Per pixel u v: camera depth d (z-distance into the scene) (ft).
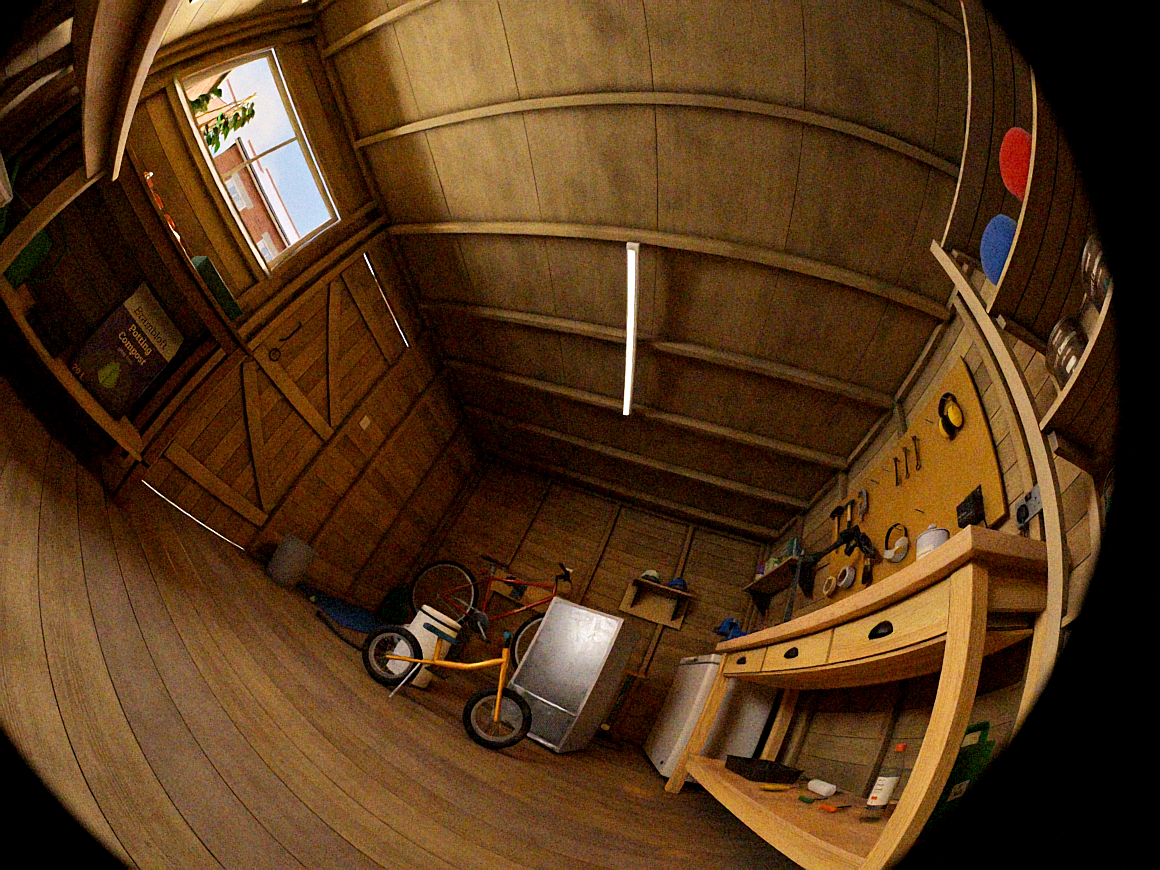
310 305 6.457
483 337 9.034
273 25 3.360
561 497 12.629
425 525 11.738
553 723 4.663
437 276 8.156
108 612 1.173
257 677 2.163
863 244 3.275
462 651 9.537
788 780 1.911
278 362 6.112
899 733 1.122
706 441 7.806
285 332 6.106
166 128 2.922
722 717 4.294
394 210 7.177
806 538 6.927
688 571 9.847
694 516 10.473
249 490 5.936
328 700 2.668
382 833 1.038
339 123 5.615
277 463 6.470
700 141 3.706
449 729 3.655
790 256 4.046
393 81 4.785
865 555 3.593
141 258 3.376
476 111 4.573
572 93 3.995
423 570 9.992
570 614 6.242
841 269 3.679
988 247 1.052
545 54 3.675
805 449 6.255
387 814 1.280
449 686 6.085
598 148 4.478
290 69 4.123
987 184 0.937
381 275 7.689
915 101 1.487
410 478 10.530
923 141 1.755
